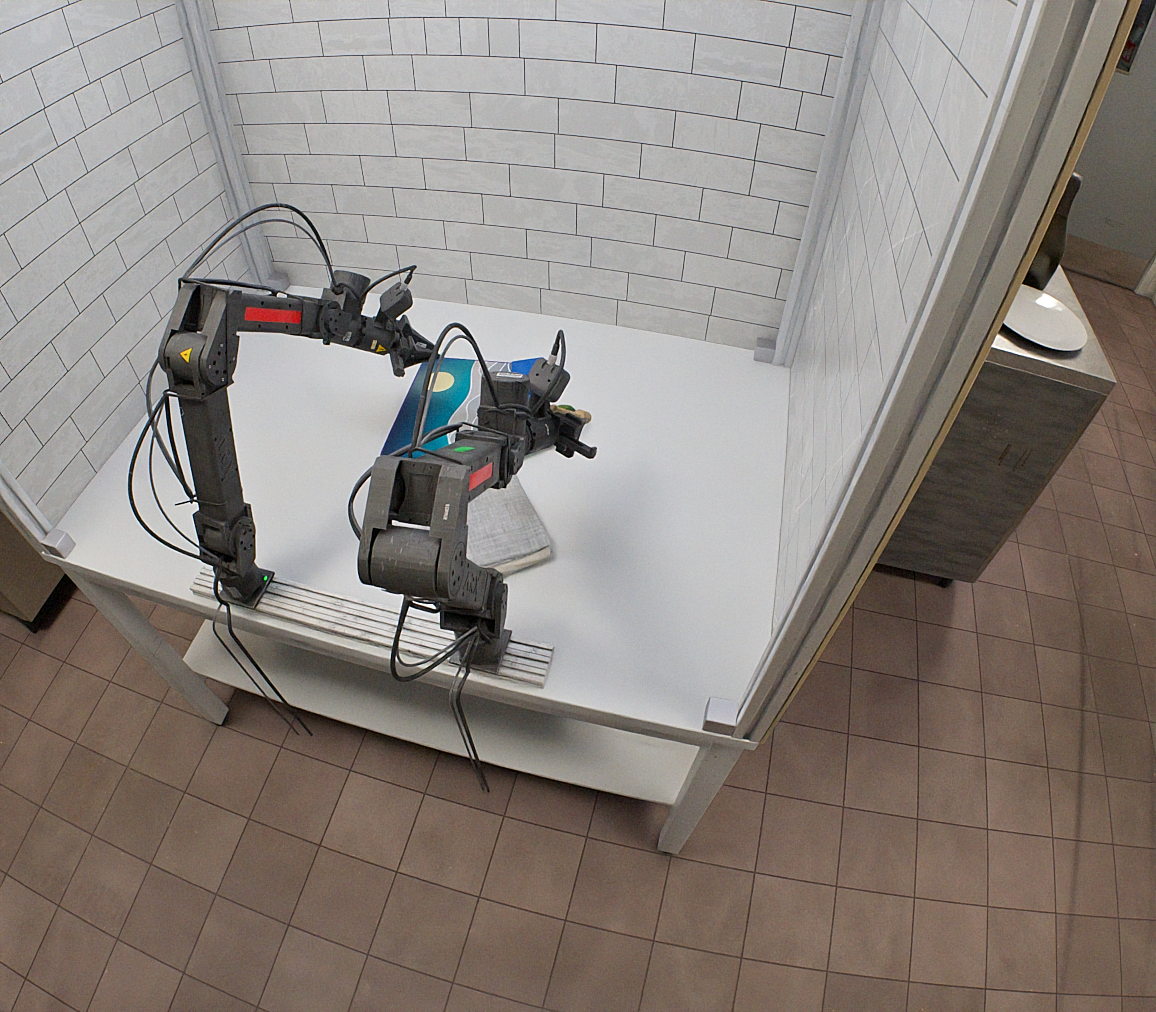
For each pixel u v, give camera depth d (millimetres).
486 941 1375
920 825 1550
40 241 899
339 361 1357
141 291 1161
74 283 995
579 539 1095
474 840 1516
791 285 1249
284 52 1087
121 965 1250
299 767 1596
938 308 375
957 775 1629
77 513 1091
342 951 1336
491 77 1079
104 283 1063
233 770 1576
